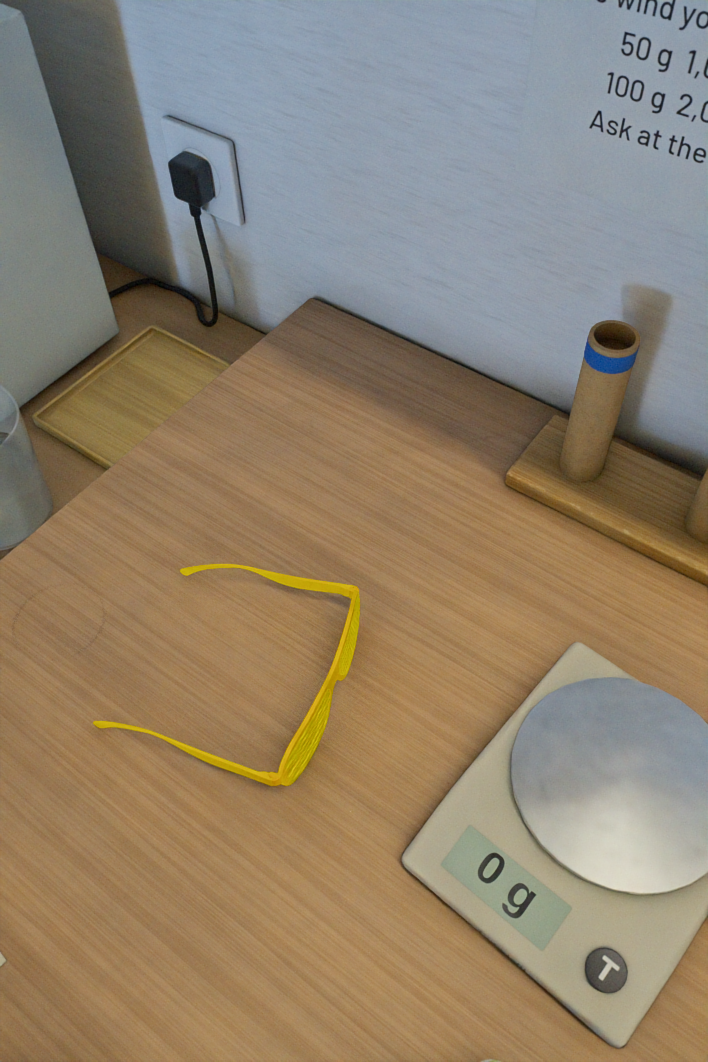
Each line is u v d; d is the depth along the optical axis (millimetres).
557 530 680
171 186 885
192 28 729
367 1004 486
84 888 527
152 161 877
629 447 730
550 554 666
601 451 663
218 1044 476
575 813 509
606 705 549
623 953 474
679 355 653
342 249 796
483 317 747
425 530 683
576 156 596
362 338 820
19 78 708
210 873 530
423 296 773
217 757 546
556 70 564
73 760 576
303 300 879
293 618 638
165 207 915
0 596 655
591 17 530
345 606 643
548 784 520
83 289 866
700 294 609
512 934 489
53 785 566
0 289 787
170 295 993
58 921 516
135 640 630
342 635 571
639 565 658
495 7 562
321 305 850
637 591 644
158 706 598
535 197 638
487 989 489
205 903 520
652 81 533
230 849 539
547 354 731
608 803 512
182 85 780
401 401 769
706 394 662
